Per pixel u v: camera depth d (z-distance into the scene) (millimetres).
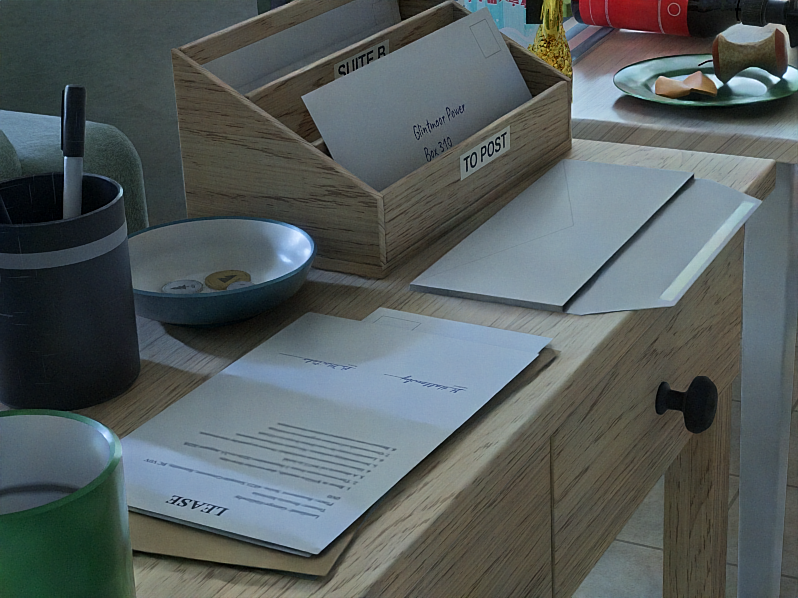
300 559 701
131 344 862
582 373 871
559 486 876
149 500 749
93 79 2192
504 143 1105
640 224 1043
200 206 1038
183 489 757
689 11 1673
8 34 2149
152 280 979
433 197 1030
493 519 801
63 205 869
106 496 570
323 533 715
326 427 806
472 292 954
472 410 816
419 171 1012
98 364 843
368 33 1179
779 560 1617
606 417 927
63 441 618
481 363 865
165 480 765
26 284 817
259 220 1004
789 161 1401
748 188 1109
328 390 844
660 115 1472
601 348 892
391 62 1071
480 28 1165
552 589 894
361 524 731
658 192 1095
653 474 1020
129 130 2227
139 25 2179
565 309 936
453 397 830
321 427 806
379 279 990
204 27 2197
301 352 888
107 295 836
